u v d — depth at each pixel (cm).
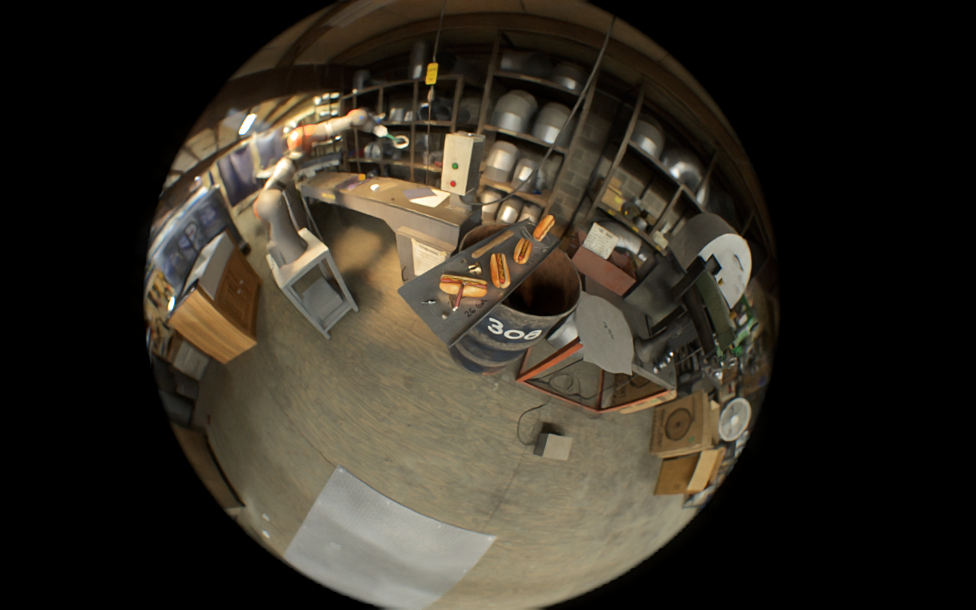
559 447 87.5
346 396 102.9
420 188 106.4
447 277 56.5
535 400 120.5
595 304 76.6
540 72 87.4
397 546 38.3
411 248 103.6
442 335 50.0
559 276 90.7
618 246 162.1
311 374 104.6
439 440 97.5
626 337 67.2
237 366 79.8
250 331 96.2
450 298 57.6
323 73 76.0
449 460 89.7
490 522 60.5
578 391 126.1
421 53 80.3
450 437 99.6
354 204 106.8
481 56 100.2
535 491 76.1
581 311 72.5
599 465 83.5
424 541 45.6
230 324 69.3
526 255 69.8
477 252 66.2
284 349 108.5
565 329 120.5
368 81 115.6
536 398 121.5
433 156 192.8
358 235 204.2
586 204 205.1
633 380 106.8
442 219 86.6
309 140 55.0
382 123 163.9
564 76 66.6
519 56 66.9
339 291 136.0
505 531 54.5
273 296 133.9
